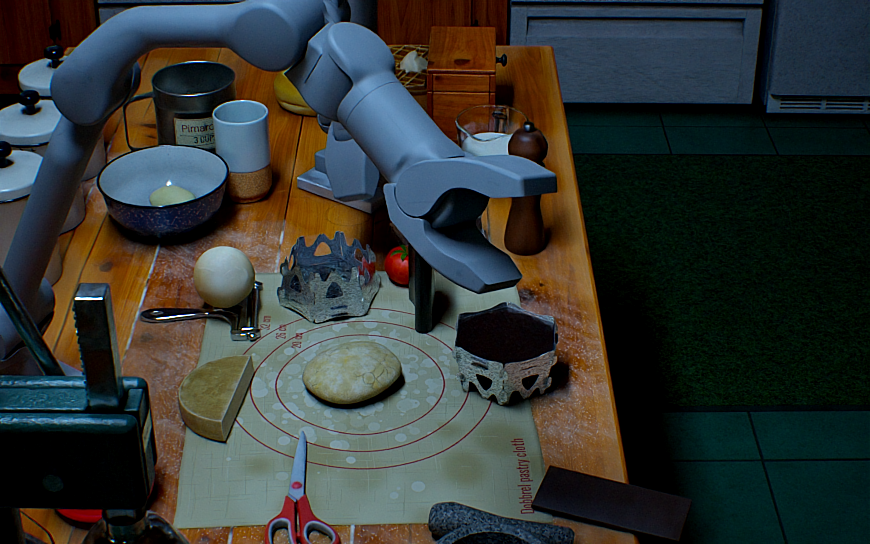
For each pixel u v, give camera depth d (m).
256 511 1.540
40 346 1.003
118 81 1.390
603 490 1.561
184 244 2.010
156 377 1.745
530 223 1.967
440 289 1.913
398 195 1.254
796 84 4.319
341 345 1.744
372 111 1.274
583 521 1.531
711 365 3.314
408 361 1.775
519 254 1.988
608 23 4.340
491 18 4.288
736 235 3.811
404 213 1.254
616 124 4.379
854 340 3.400
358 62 1.283
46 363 1.009
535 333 1.720
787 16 4.206
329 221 2.065
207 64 2.195
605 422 1.675
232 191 2.092
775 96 4.391
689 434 3.108
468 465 1.607
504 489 1.572
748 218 3.888
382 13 4.256
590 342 1.812
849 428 3.124
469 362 1.687
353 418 1.678
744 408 3.181
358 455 1.621
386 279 1.933
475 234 1.299
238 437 1.645
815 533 2.839
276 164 2.211
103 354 0.946
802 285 3.605
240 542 1.500
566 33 4.330
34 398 0.977
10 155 1.876
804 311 3.505
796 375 3.281
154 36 1.353
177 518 1.529
